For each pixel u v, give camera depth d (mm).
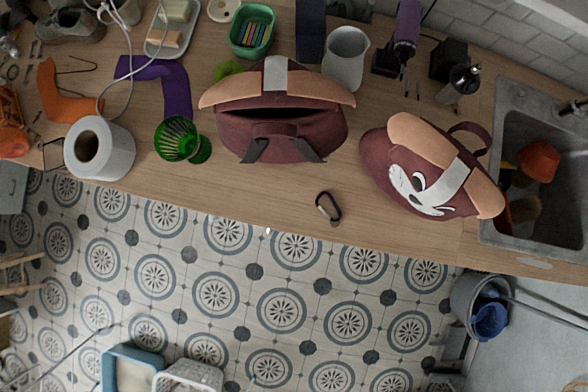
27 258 1384
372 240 661
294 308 1541
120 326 1520
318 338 1536
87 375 1501
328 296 1546
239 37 654
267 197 661
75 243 1533
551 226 822
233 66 643
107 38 671
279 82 378
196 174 661
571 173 769
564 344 905
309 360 1531
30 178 1542
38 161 656
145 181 659
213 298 1536
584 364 782
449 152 375
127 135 634
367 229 662
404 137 400
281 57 386
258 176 663
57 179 1546
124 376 1453
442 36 683
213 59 671
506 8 513
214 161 662
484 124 675
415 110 673
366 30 679
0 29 629
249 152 510
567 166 790
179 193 659
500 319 1292
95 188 1548
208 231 1549
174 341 1523
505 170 914
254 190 661
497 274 1312
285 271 1548
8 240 1524
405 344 1541
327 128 464
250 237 1552
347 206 663
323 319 1541
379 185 586
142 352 1483
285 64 382
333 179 665
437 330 1546
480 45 678
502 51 666
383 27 681
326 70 605
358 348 1537
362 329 1541
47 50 668
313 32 538
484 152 402
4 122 582
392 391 1528
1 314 1350
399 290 1552
